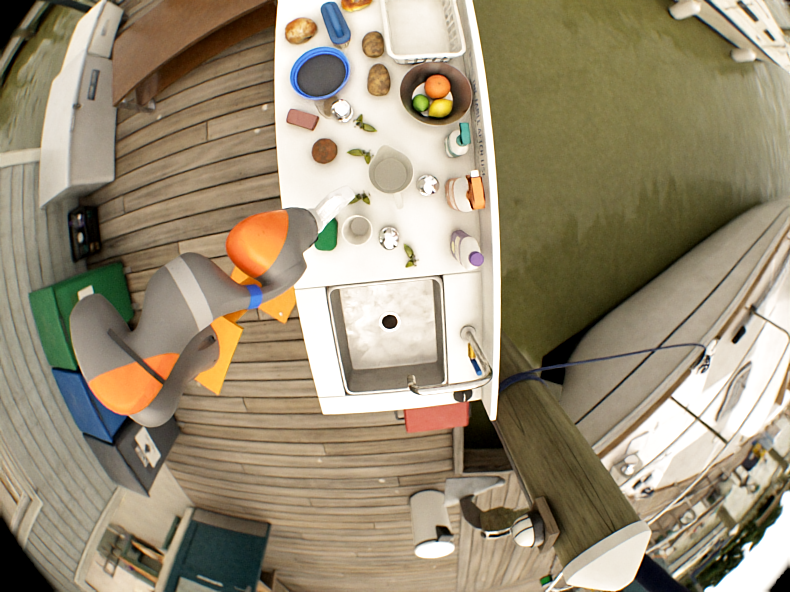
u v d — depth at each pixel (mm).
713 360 1553
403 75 845
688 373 1473
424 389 775
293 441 2238
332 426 2210
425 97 831
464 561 2995
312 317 1028
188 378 836
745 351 1665
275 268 584
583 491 778
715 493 3374
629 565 476
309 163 900
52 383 1106
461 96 838
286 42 778
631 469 1467
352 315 1208
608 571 493
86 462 1206
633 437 1577
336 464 2324
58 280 1346
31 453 578
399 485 2435
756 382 1848
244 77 1532
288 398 2127
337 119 857
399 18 781
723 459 2345
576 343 2962
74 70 777
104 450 1241
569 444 993
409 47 815
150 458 1598
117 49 937
